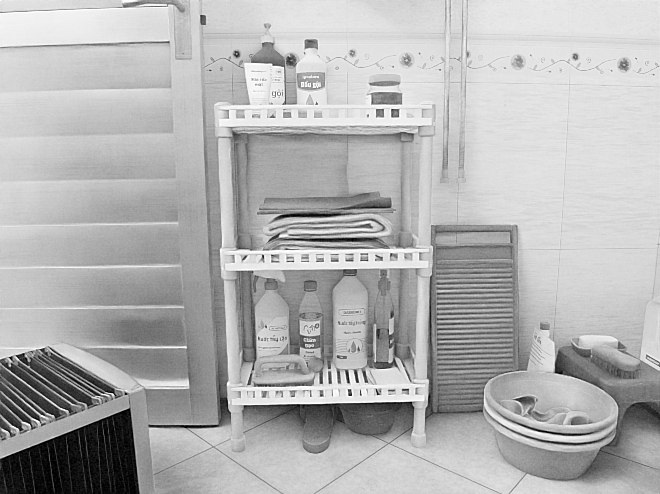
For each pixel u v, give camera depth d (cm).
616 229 135.4
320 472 106.1
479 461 109.1
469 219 133.7
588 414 111.5
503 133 130.1
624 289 138.5
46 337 120.0
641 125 130.8
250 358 134.3
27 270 117.0
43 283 117.7
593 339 130.6
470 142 130.2
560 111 129.5
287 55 125.1
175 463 109.2
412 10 124.2
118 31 107.7
